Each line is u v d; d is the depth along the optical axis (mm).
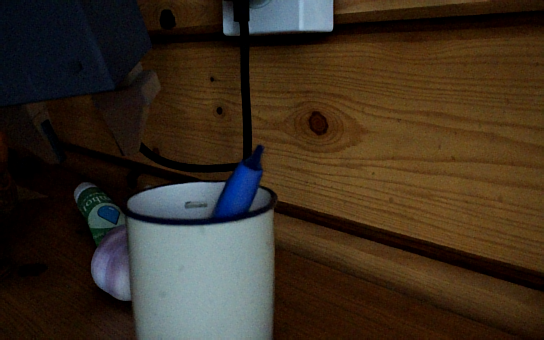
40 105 292
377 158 356
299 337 282
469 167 308
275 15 362
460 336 281
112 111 274
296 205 421
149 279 228
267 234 239
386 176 352
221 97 473
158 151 566
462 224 316
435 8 312
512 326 301
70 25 230
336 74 372
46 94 251
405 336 281
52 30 233
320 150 393
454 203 318
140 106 269
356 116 364
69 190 602
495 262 309
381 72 345
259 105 437
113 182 654
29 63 244
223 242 222
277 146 427
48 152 300
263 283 239
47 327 297
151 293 229
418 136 331
